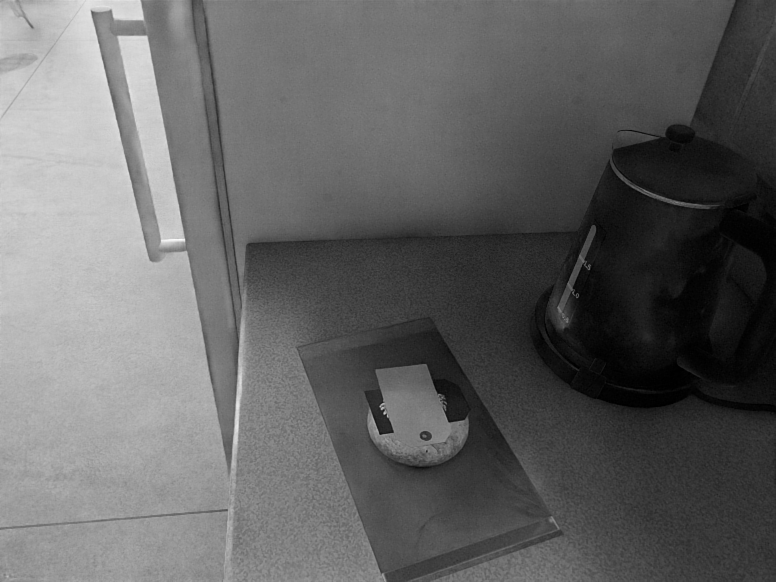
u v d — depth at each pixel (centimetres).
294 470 56.8
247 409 61.6
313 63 73.9
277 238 88.6
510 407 63.1
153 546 145.3
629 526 54.0
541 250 82.9
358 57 74.1
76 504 152.2
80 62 347.7
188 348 191.8
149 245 91.0
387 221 88.9
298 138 79.5
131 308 203.8
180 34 70.2
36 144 279.2
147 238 90.2
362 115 78.6
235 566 50.0
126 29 72.7
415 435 56.2
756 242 51.1
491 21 73.2
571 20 74.2
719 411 63.9
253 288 74.9
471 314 73.1
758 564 52.0
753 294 76.2
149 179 261.7
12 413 171.3
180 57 71.7
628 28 75.6
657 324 59.0
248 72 73.7
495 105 79.8
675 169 54.4
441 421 57.7
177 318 201.2
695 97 82.4
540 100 80.1
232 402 108.5
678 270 55.9
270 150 80.1
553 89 79.4
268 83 74.8
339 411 61.9
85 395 176.8
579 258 61.9
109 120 298.8
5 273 214.0
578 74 78.5
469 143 82.8
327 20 71.1
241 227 86.8
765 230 51.0
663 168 54.6
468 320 72.4
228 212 86.4
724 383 57.8
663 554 52.3
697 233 53.9
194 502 153.9
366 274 77.8
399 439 55.7
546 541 52.7
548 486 56.6
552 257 81.9
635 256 56.5
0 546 143.8
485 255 81.6
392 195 86.4
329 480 56.1
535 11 73.1
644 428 61.9
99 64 346.7
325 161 82.0
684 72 80.0
